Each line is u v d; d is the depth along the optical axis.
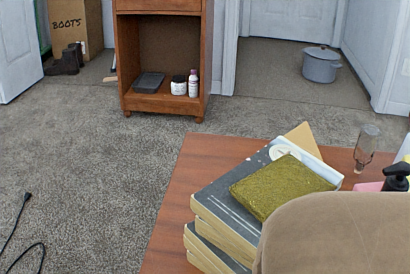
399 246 0.120
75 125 1.719
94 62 2.465
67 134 1.646
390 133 1.739
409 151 0.588
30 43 1.989
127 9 1.435
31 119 1.768
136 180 1.383
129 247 1.093
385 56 1.781
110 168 1.441
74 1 2.207
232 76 1.952
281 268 0.130
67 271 0.986
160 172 1.427
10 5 1.705
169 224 0.515
